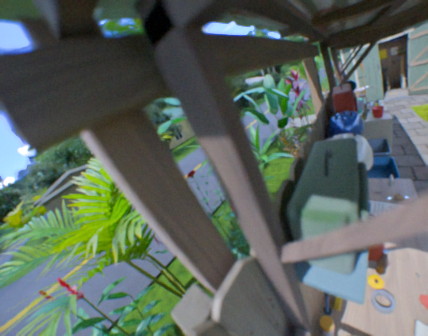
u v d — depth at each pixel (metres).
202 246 0.283
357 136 0.562
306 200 0.294
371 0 0.365
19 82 0.097
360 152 0.504
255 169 0.202
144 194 0.213
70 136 0.141
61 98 0.120
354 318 0.631
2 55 0.089
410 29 3.220
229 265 0.335
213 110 0.157
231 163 0.187
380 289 0.671
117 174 0.190
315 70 1.140
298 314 0.369
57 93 0.118
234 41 0.307
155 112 10.351
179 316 0.302
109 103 0.151
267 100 4.363
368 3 0.372
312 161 0.396
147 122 0.217
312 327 0.640
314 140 0.697
